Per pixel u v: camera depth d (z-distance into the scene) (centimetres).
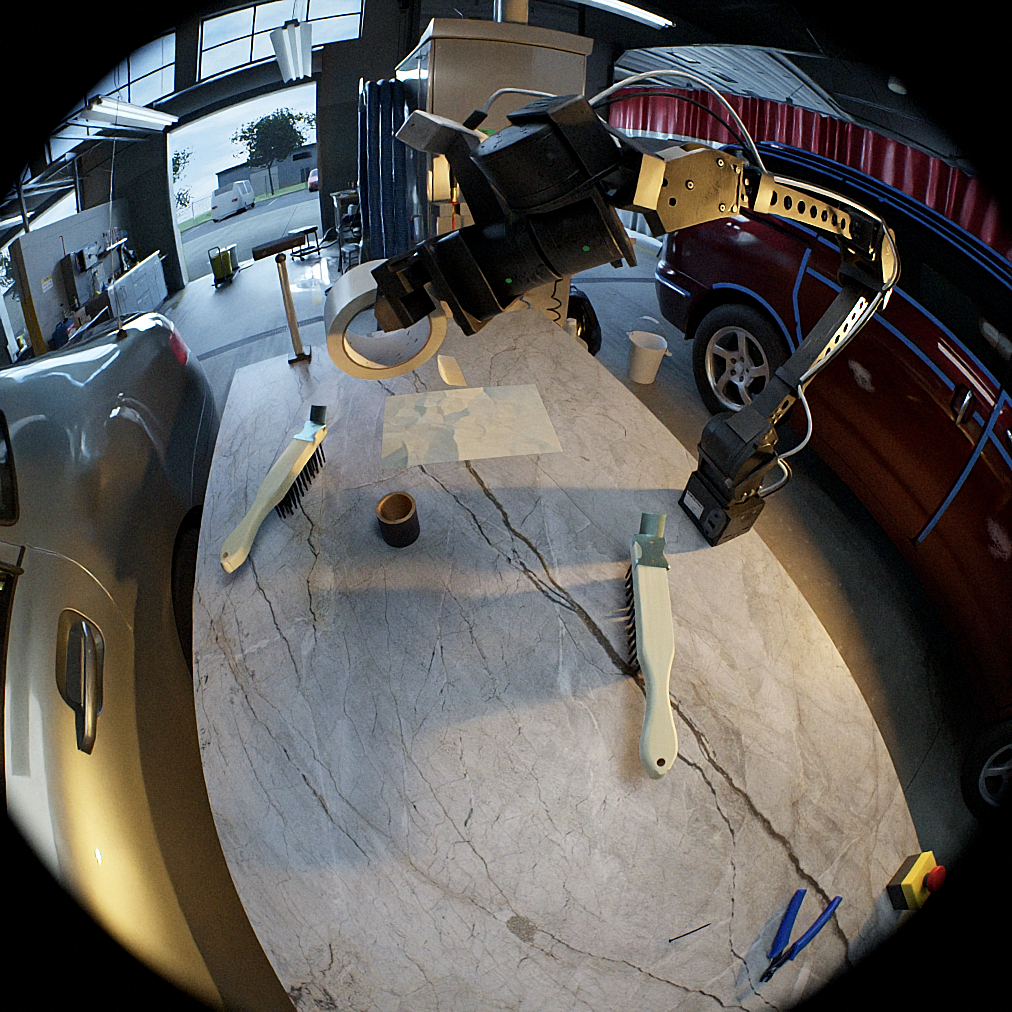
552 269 26.4
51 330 190.6
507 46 72.8
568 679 45.2
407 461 68.4
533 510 62.1
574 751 39.4
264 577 52.4
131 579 49.7
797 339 144.0
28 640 21.8
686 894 26.0
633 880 28.4
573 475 67.2
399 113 103.6
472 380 85.3
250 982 14.5
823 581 145.0
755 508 54.8
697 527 60.3
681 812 33.5
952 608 86.4
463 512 61.5
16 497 27.1
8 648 17.7
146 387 70.4
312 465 65.5
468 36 65.5
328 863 28.7
